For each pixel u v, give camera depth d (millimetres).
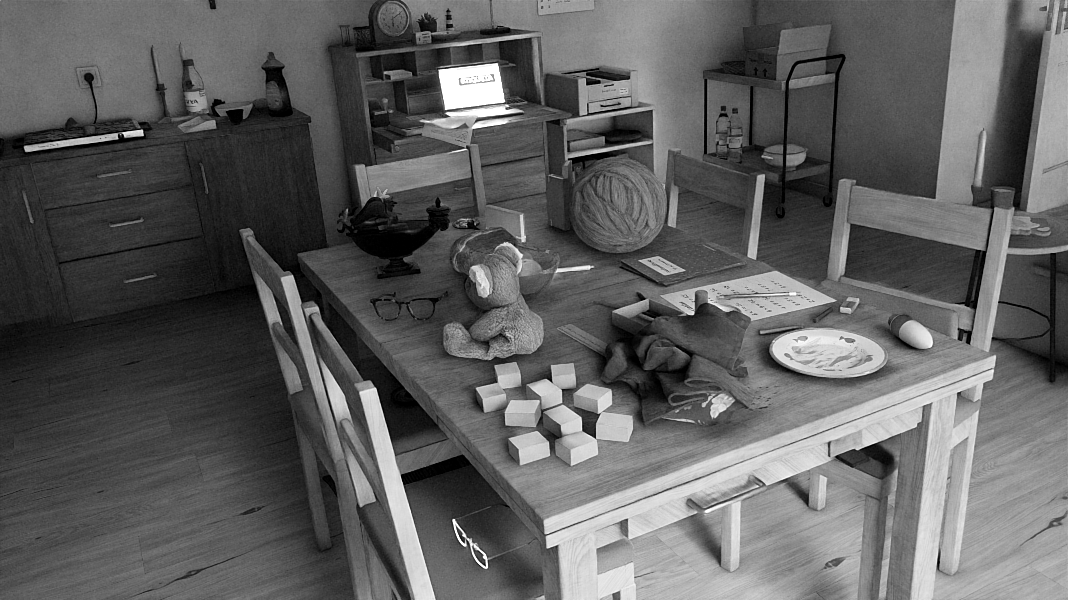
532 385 1521
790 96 5254
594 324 1814
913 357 1588
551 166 4738
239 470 2813
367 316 1931
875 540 1840
